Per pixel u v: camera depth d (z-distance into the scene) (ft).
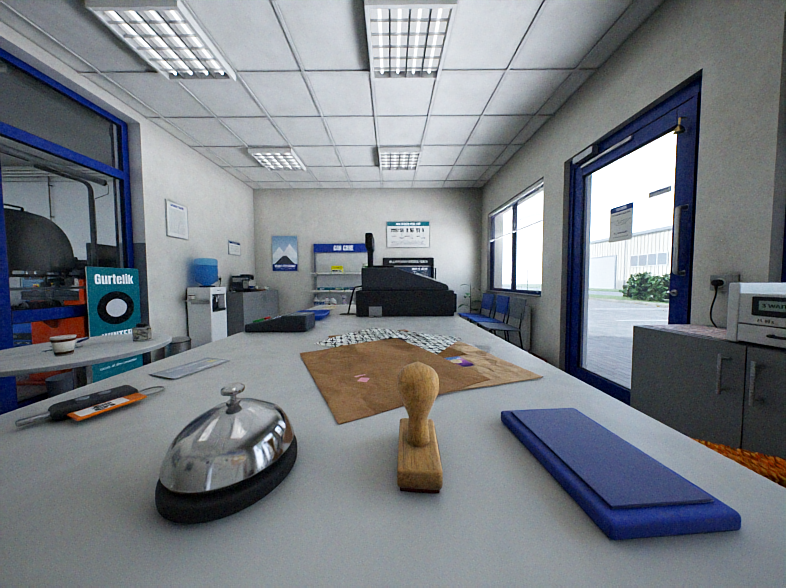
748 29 4.114
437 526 0.456
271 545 0.424
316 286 16.338
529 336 10.406
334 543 0.427
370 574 0.382
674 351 3.931
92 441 0.703
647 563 0.395
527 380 1.116
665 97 5.488
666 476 0.516
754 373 2.976
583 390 1.013
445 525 0.457
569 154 8.236
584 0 5.338
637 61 5.961
